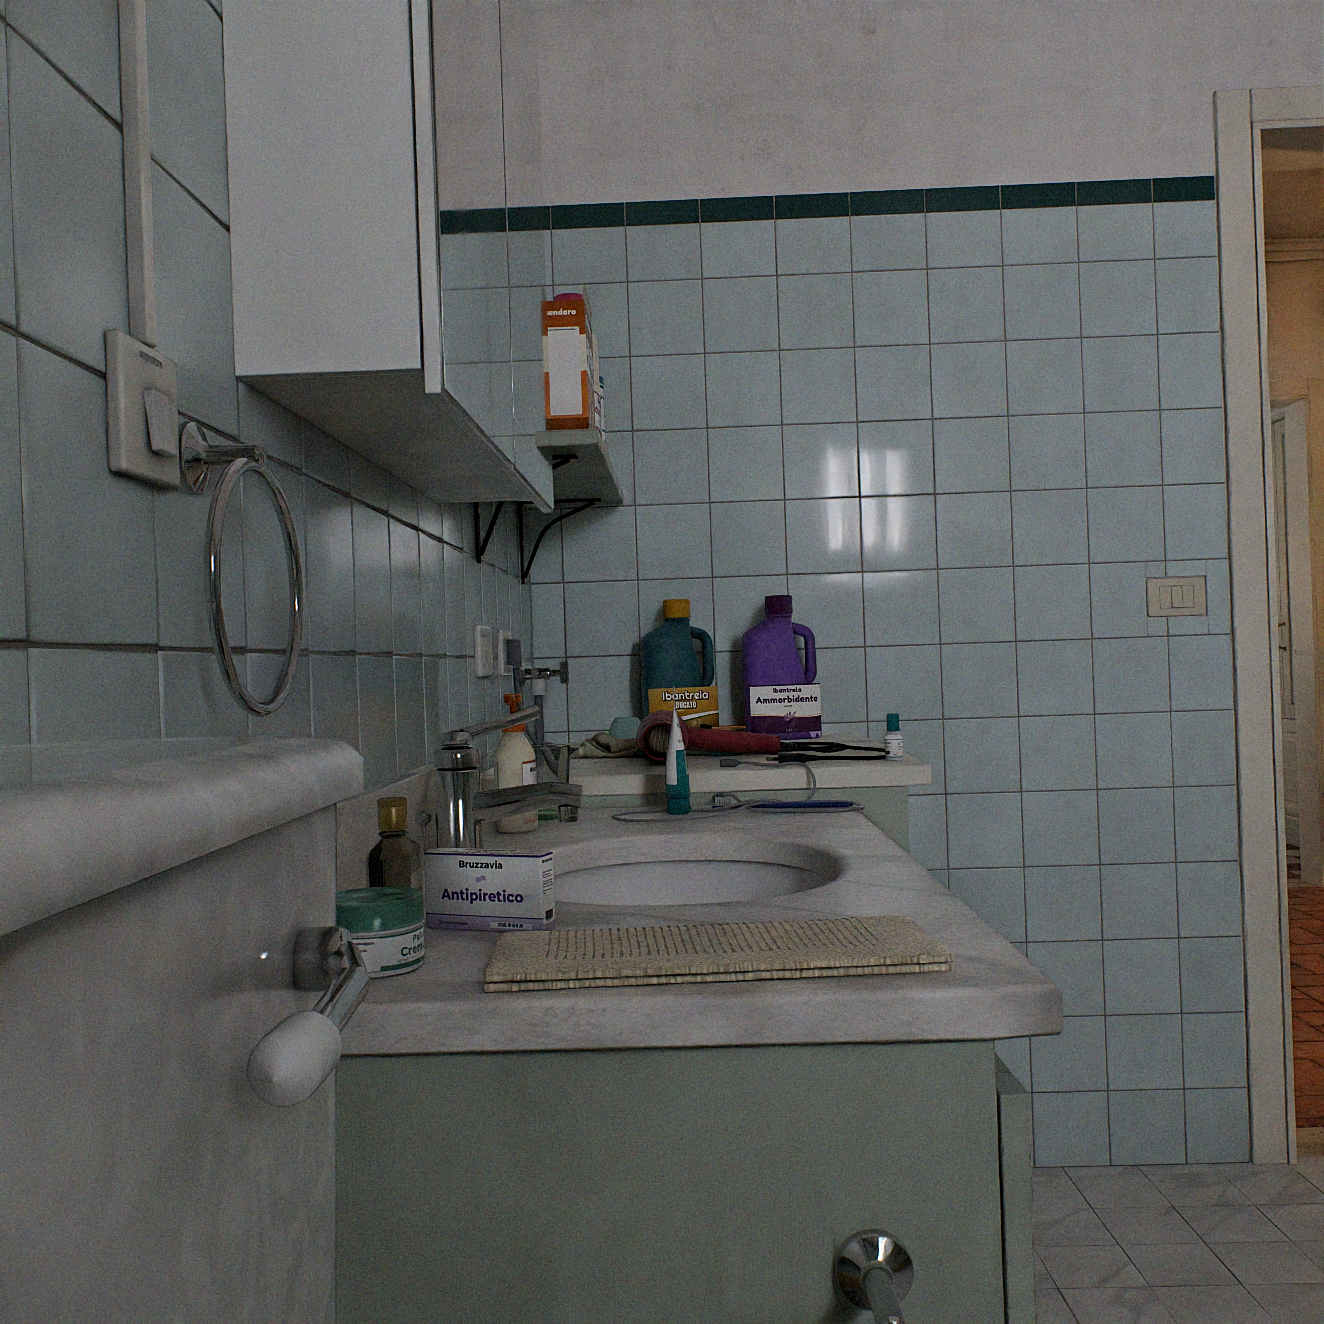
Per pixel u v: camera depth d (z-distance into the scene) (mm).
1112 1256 2199
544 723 2614
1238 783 2573
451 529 1757
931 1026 758
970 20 2597
